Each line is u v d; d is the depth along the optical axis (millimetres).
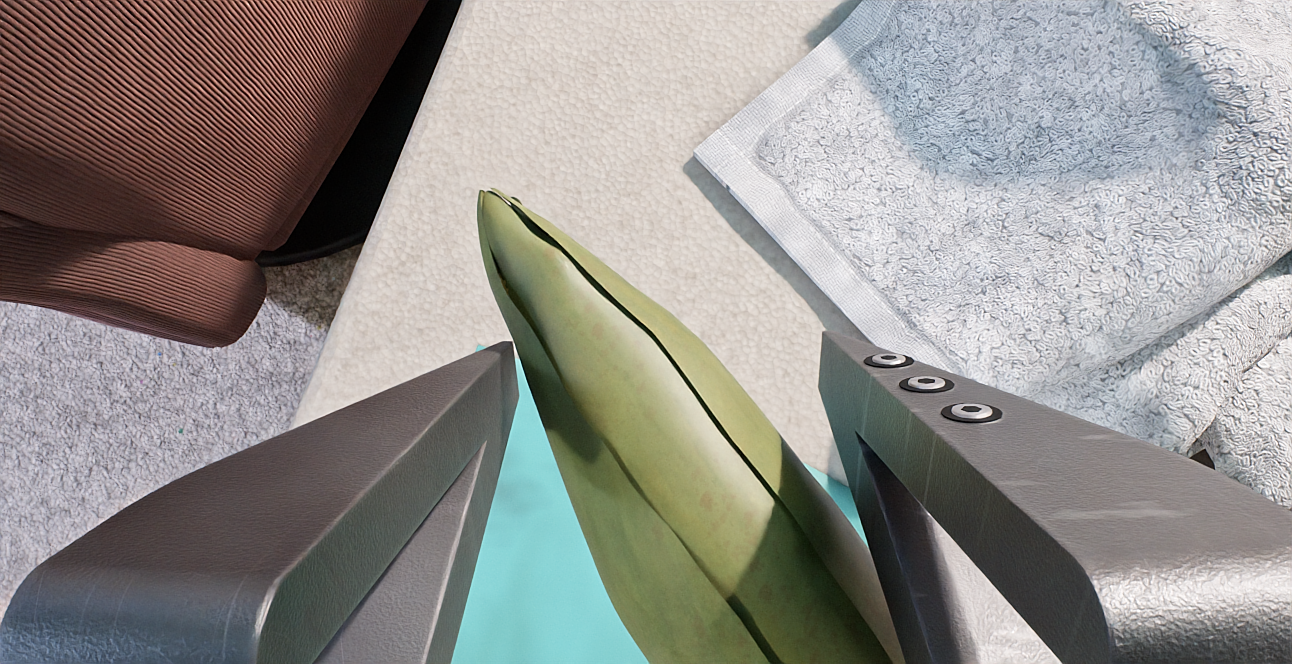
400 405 115
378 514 94
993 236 268
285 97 722
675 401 129
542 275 134
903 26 288
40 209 555
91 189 572
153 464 1037
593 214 293
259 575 75
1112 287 241
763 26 299
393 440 103
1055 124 263
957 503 96
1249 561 72
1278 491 252
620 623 276
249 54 632
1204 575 71
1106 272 242
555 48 300
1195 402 244
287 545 80
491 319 290
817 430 282
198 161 666
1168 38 240
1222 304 247
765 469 128
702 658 126
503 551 280
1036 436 97
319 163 885
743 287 288
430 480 109
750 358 285
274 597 74
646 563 128
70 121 505
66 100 492
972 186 275
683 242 291
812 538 126
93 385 1051
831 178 287
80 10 462
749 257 289
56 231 600
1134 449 92
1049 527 78
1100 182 253
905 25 287
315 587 81
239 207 779
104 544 80
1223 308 247
